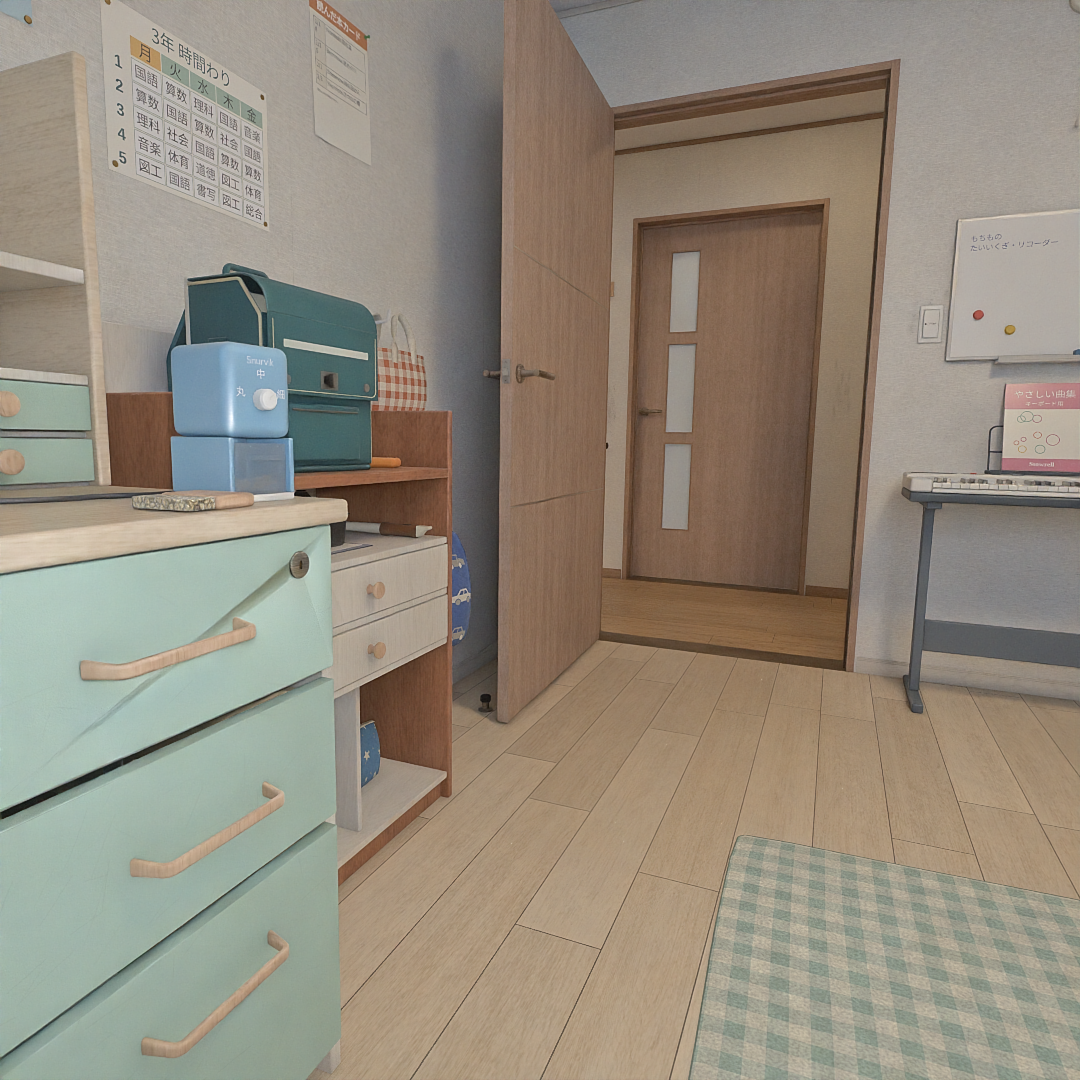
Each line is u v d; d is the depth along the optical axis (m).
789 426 3.870
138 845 0.601
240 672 0.693
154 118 1.232
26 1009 0.522
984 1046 0.959
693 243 3.953
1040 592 2.313
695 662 2.637
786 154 3.638
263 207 1.473
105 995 0.586
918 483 2.097
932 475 2.215
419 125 1.977
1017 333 2.241
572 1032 0.976
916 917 1.220
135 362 1.207
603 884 1.304
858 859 1.389
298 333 1.146
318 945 0.833
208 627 0.654
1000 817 1.564
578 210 2.323
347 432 1.275
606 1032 0.977
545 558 2.231
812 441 3.737
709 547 4.110
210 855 0.674
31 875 0.519
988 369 2.297
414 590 1.418
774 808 1.587
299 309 1.146
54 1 1.069
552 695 2.270
